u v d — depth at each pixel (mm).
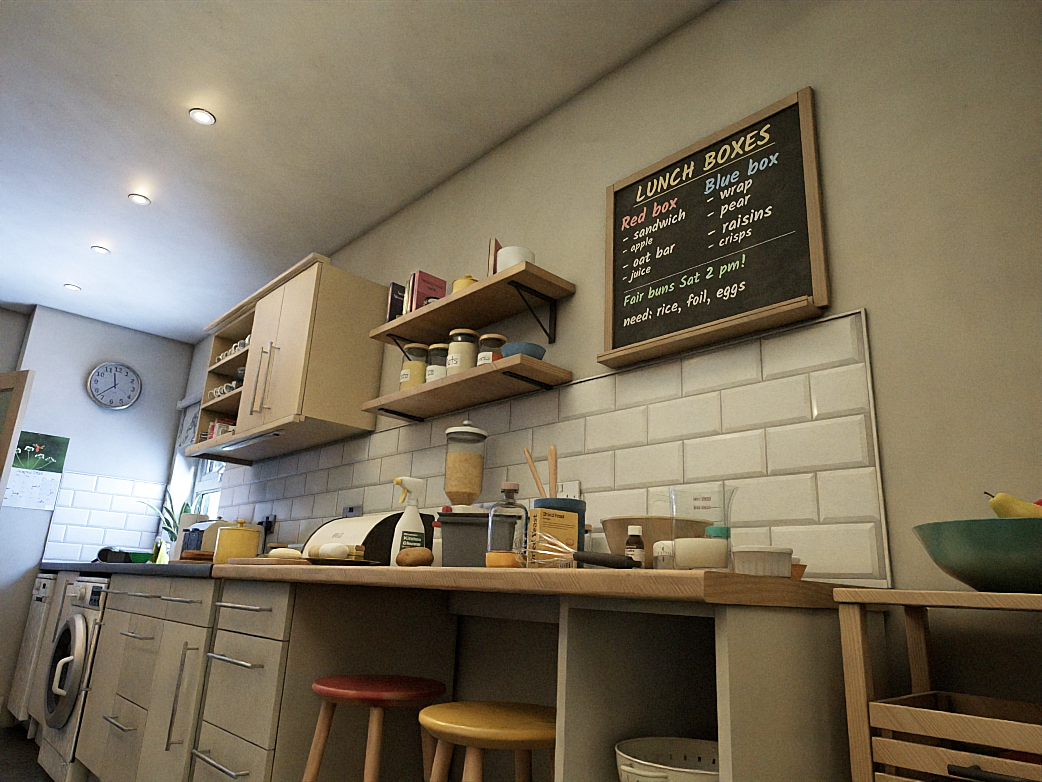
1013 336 1204
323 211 3071
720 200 1727
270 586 1834
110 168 2823
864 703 956
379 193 2908
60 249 3558
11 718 3881
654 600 969
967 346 1254
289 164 2736
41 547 4111
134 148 2682
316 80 2271
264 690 1727
